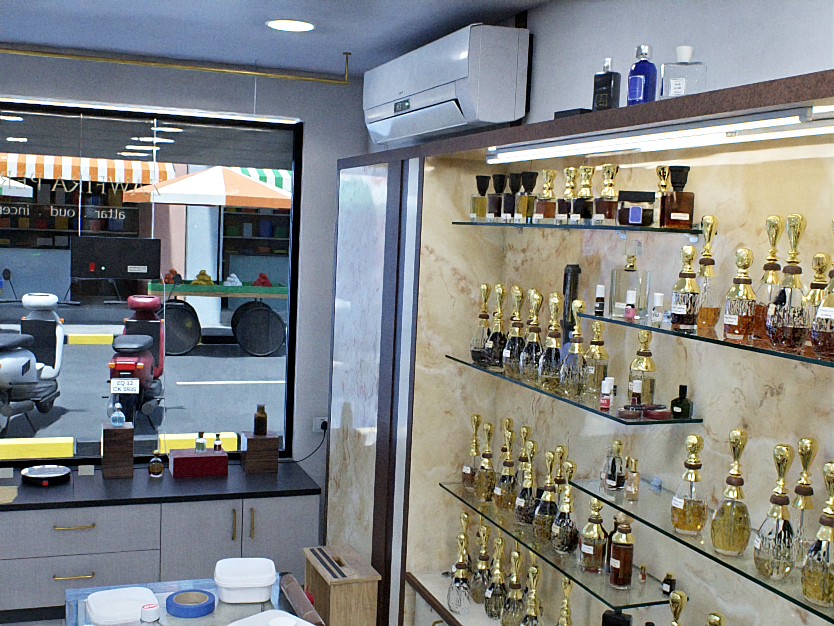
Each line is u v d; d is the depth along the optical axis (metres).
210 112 4.442
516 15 3.318
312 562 3.649
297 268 4.931
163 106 4.572
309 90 4.811
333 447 4.283
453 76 3.233
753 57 2.186
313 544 4.490
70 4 3.460
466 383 3.397
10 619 4.100
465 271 3.350
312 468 5.025
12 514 4.005
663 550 2.476
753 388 2.161
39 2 3.444
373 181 3.776
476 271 3.365
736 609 2.205
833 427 1.934
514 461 3.291
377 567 3.677
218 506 4.312
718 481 2.273
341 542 4.151
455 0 3.160
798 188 2.033
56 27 3.904
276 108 4.762
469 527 3.461
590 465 2.822
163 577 4.257
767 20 2.143
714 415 2.290
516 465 3.277
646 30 2.590
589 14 2.872
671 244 2.459
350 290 4.057
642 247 2.581
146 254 4.615
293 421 5.002
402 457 3.429
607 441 2.736
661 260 2.499
